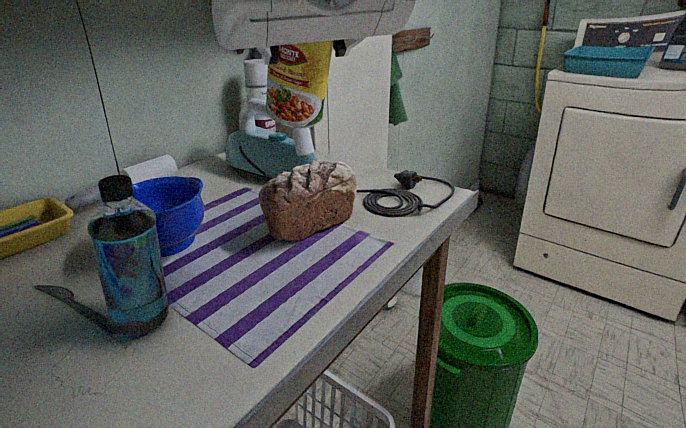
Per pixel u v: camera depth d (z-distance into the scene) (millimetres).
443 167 2340
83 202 738
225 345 463
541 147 1826
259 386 415
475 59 2338
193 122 967
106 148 819
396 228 691
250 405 396
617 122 1599
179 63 903
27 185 723
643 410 1395
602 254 1810
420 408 1032
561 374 1522
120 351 457
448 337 1113
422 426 1050
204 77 962
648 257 1700
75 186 787
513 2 2422
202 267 598
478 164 2861
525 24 2422
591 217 1778
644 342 1656
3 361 451
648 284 1734
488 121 2760
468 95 2384
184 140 960
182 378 425
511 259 2193
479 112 2613
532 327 1129
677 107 1492
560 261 1942
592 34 2032
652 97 1519
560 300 1894
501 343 1081
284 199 602
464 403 1110
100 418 383
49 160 740
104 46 769
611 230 1744
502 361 1027
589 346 1640
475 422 1130
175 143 943
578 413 1377
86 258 623
